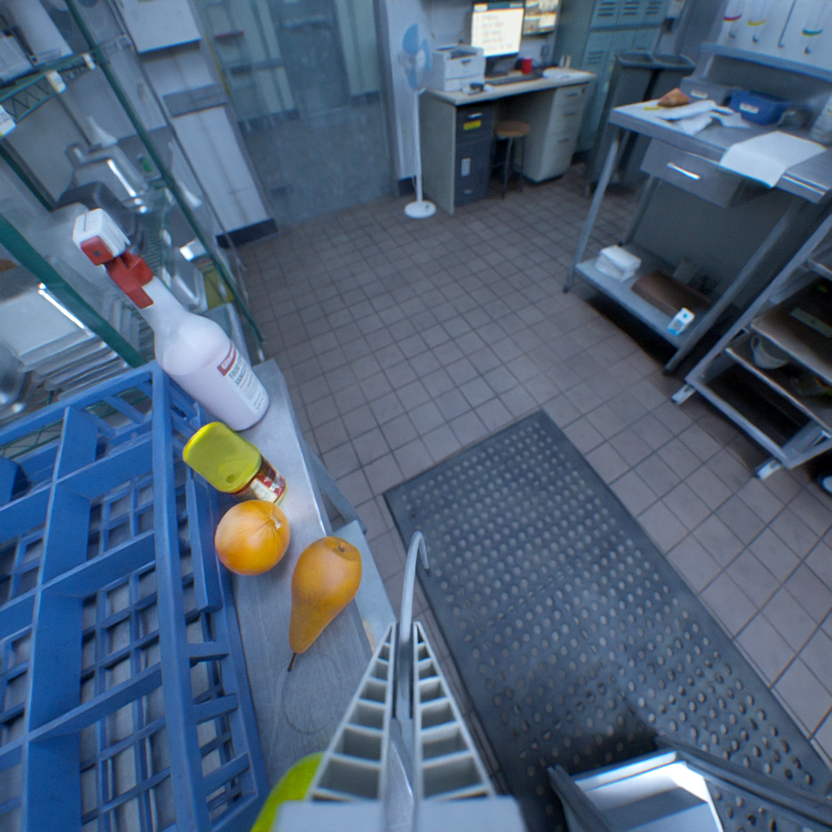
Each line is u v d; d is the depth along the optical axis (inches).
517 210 105.10
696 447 54.27
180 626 9.63
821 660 36.46
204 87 71.50
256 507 12.85
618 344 68.83
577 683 37.30
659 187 68.61
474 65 82.88
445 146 92.70
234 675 11.10
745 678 36.08
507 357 68.19
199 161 81.22
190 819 6.99
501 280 83.57
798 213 36.89
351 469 55.39
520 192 112.82
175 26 60.07
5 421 20.32
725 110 45.66
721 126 45.14
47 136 48.20
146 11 56.64
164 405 14.51
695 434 55.70
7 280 17.99
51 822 7.37
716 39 49.77
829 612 39.36
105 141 58.72
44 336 18.74
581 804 25.00
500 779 33.24
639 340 69.23
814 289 48.66
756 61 43.56
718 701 35.46
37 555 14.50
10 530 12.70
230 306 61.90
